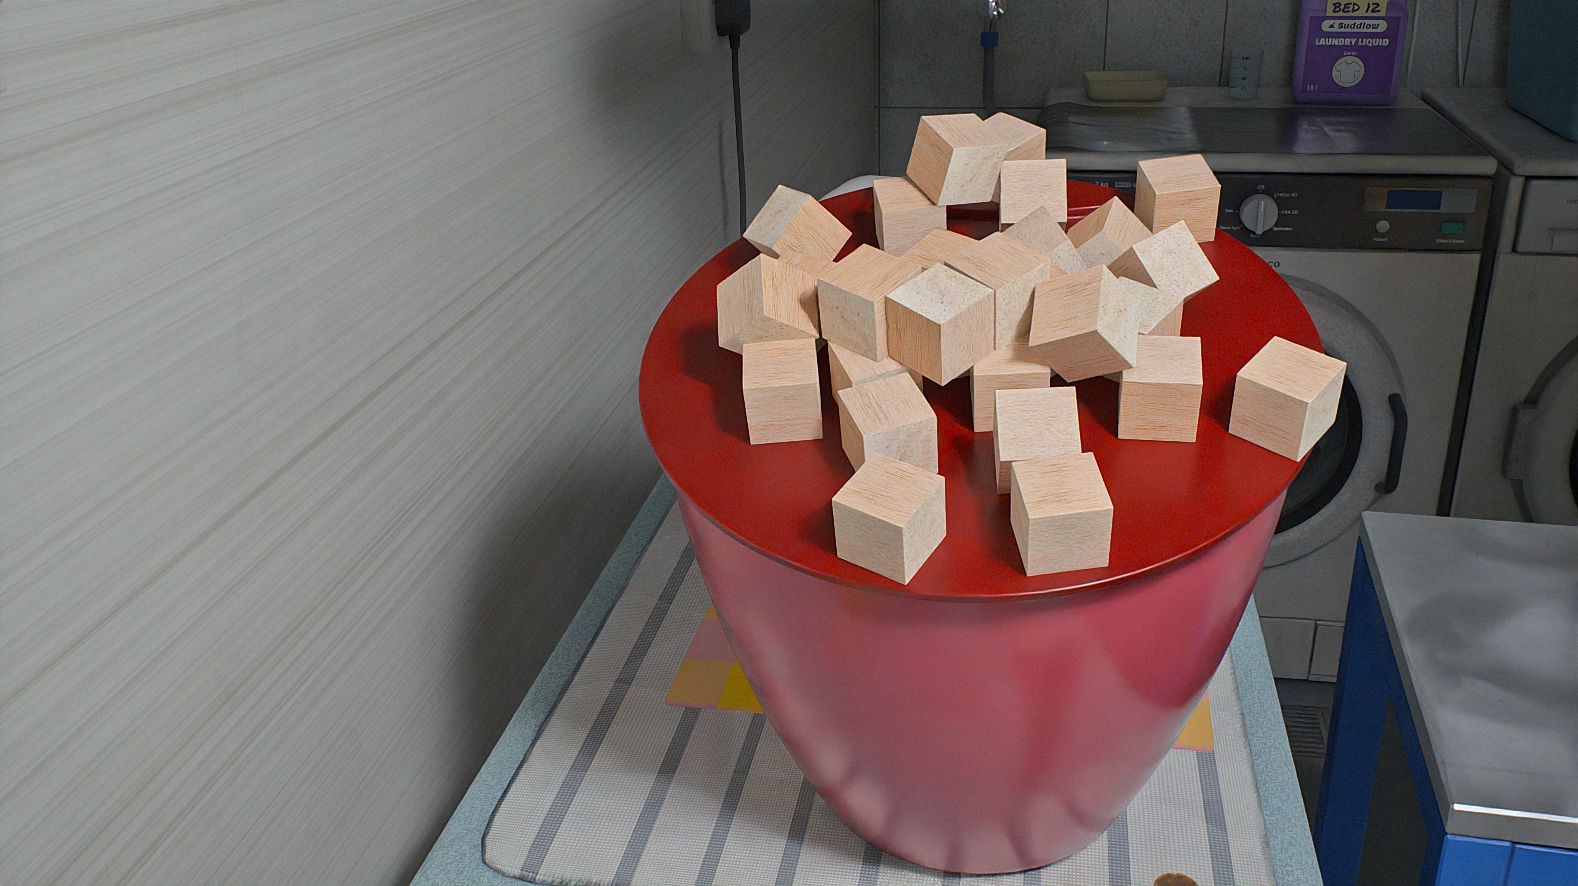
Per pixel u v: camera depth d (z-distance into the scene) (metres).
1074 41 2.490
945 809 0.522
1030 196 0.540
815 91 1.954
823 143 2.043
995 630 0.441
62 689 0.483
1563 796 0.610
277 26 0.597
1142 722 0.498
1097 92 2.308
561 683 0.728
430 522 0.772
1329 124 2.094
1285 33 2.425
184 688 0.553
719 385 0.511
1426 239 1.928
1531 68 2.074
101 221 0.492
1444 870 0.620
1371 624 0.817
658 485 0.947
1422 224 1.921
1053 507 0.413
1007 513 0.448
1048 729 0.479
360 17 0.668
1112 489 0.452
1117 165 1.960
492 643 0.869
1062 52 2.501
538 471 0.935
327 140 0.643
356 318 0.678
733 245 0.580
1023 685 0.460
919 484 0.426
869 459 0.436
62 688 0.483
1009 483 0.448
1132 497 0.449
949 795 0.513
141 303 0.516
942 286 0.459
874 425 0.448
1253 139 2.016
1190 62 2.471
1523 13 2.098
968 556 0.436
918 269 0.468
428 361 0.760
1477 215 1.904
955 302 0.452
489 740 0.872
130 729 0.521
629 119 1.100
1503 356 1.978
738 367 0.518
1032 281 0.464
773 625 0.484
